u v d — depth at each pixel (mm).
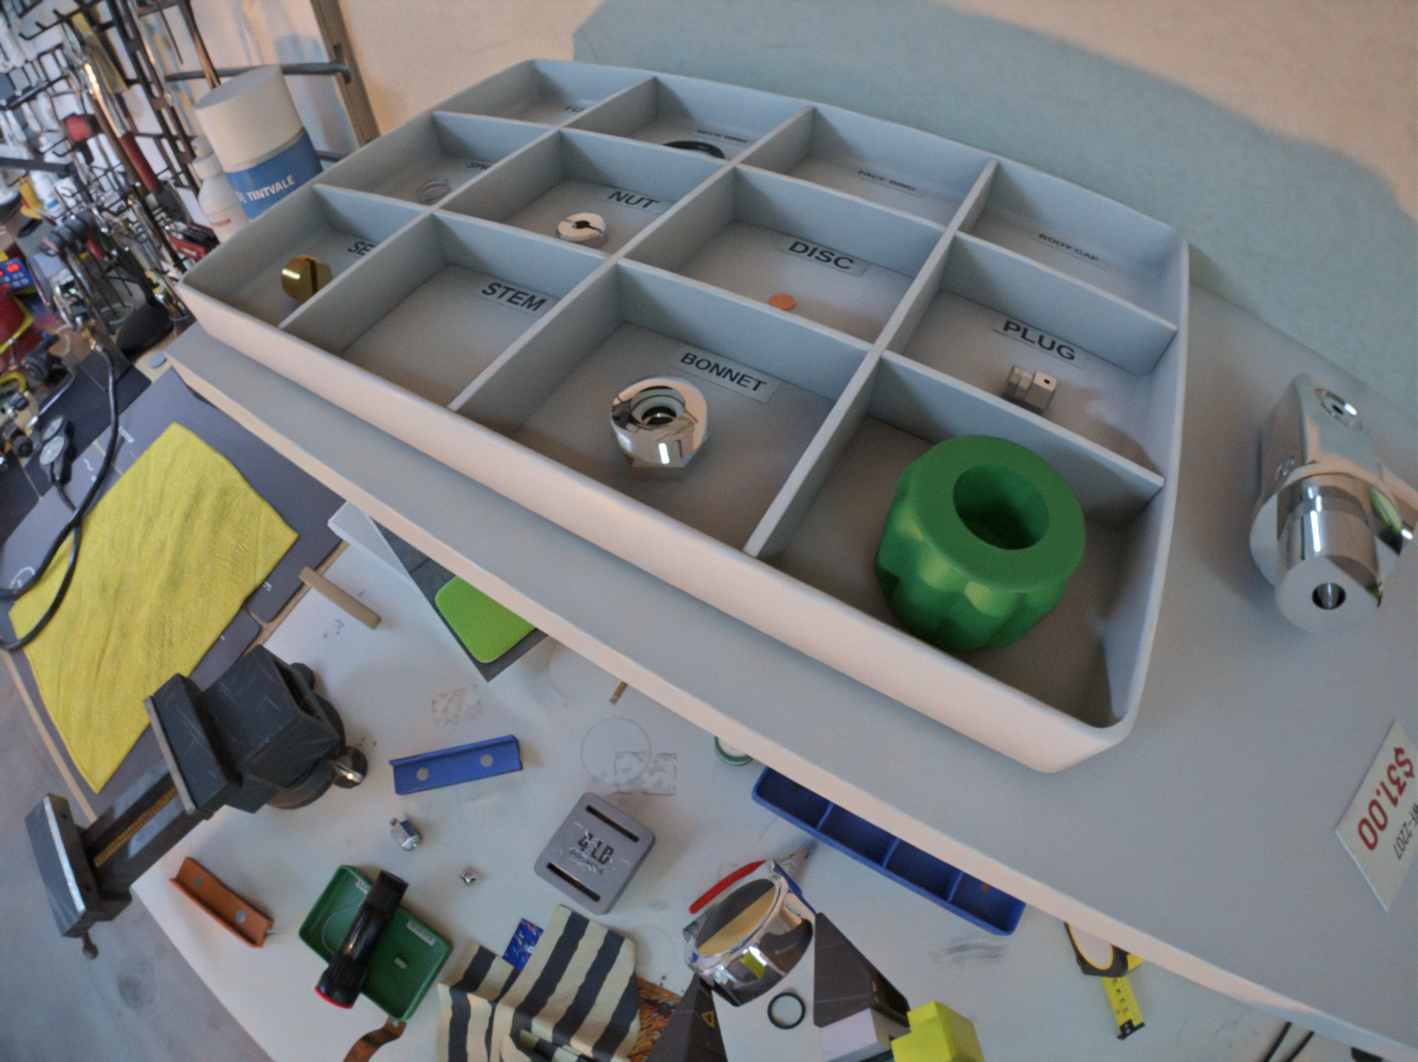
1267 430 157
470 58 302
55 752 551
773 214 198
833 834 530
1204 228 188
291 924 484
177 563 673
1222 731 119
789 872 514
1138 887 105
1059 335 176
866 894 506
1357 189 138
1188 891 103
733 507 146
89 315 778
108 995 1088
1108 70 167
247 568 671
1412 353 160
